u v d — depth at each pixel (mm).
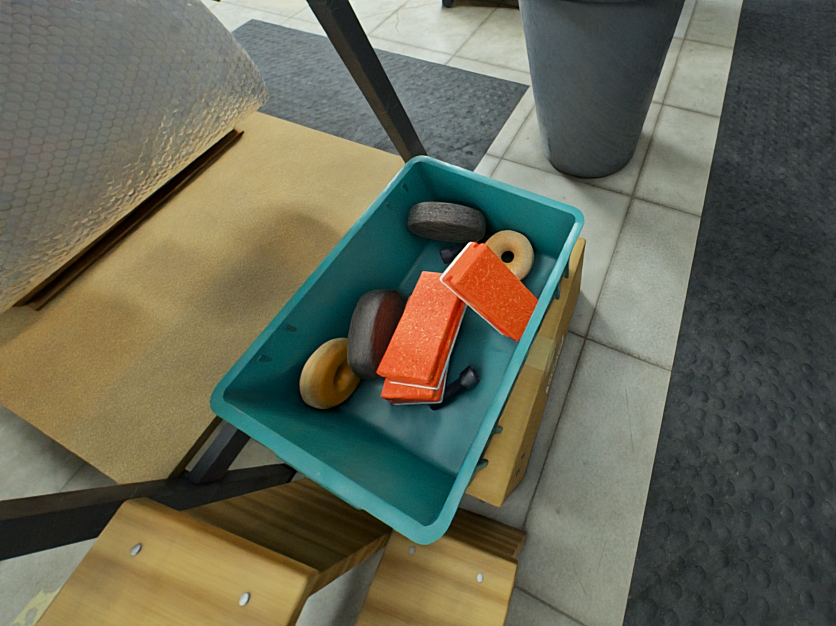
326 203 729
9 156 347
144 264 658
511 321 489
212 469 509
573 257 607
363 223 473
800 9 1532
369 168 778
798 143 1106
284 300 616
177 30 435
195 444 505
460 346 526
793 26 1462
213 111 501
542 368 511
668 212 976
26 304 612
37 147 361
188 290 629
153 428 514
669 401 724
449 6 1579
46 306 617
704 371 752
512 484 496
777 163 1063
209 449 514
